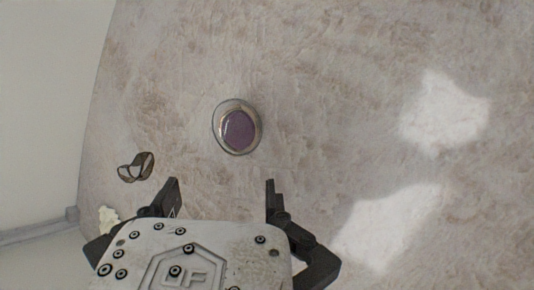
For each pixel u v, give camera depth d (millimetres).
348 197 280
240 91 352
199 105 394
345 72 276
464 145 214
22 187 530
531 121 177
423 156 236
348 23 269
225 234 125
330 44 282
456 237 219
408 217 246
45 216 619
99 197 600
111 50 538
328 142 291
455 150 219
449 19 213
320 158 296
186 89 408
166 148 441
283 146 321
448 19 213
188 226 130
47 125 530
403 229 248
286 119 317
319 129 296
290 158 317
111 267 103
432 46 225
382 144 259
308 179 306
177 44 416
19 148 490
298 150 311
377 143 261
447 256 223
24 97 456
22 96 452
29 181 541
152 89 456
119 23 519
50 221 632
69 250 618
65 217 675
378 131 260
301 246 143
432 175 232
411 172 243
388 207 257
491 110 198
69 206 680
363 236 272
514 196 187
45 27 429
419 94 236
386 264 258
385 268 258
